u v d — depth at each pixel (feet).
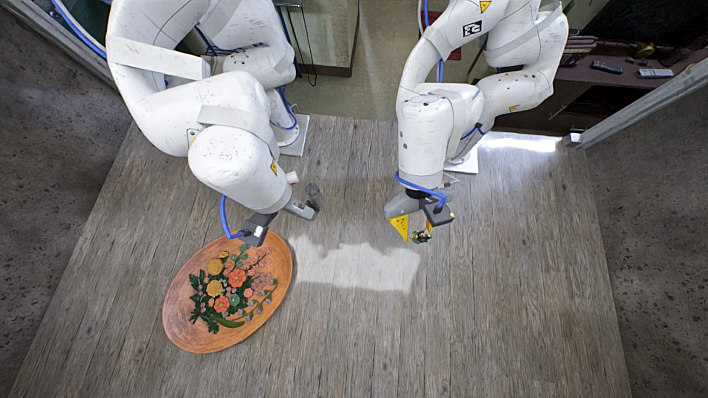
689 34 4.113
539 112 5.285
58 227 2.252
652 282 1.988
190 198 2.556
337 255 2.386
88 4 3.994
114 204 2.533
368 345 2.154
